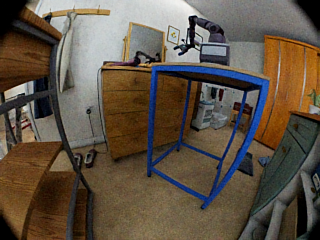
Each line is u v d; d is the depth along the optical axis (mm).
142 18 799
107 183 674
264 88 226
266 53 968
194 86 1090
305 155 147
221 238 317
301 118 253
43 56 152
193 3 887
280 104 1029
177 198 636
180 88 986
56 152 290
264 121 1359
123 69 614
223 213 486
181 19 1033
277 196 238
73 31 491
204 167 956
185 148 1261
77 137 966
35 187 120
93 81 870
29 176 132
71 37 469
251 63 1649
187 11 993
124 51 831
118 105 712
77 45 599
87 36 611
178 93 997
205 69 342
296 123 325
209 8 912
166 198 632
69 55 543
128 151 923
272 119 1211
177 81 930
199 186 739
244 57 1744
